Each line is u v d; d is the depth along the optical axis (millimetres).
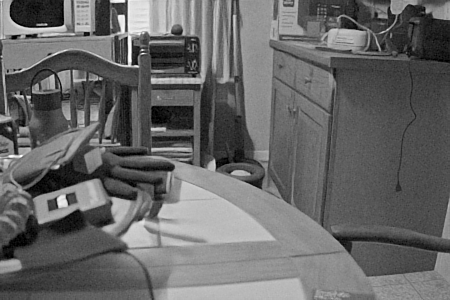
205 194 759
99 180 534
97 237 429
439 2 1908
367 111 1691
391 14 2021
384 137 1727
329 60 1594
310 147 1930
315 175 1858
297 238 612
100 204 488
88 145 614
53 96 748
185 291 486
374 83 1664
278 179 2580
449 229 1842
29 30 2026
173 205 711
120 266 530
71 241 437
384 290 1795
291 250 580
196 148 2298
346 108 1680
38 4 2010
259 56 2689
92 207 485
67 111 2224
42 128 743
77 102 2259
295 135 2188
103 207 488
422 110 1712
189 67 2199
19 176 559
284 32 2429
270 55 2693
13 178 564
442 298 1712
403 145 1744
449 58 1668
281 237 615
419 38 1656
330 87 1666
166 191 716
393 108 1698
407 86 1679
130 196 546
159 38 2143
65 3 1974
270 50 2685
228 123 2783
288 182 2328
